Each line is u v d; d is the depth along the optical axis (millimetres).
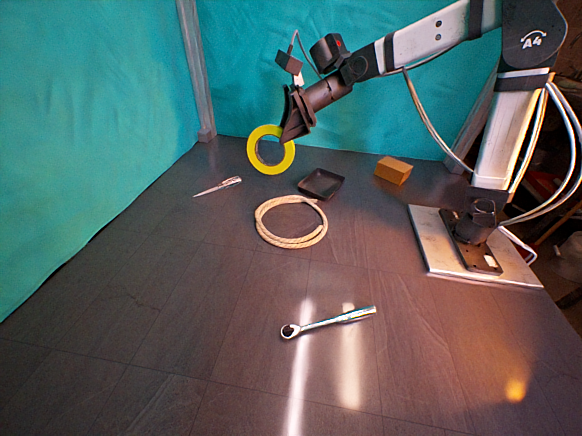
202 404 311
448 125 791
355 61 467
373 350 373
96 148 486
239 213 594
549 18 304
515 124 389
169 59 661
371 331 395
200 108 833
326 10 646
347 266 491
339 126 841
